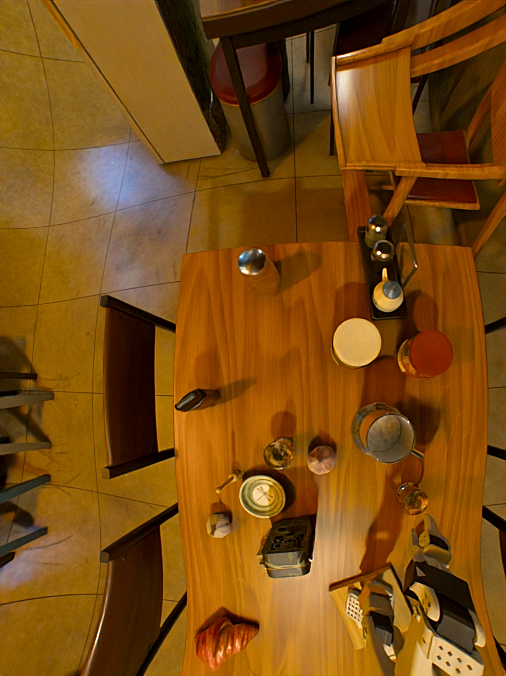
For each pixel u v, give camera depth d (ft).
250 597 1.782
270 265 1.710
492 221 2.462
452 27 2.048
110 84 3.670
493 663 1.573
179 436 1.976
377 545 1.735
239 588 1.799
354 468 1.820
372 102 2.052
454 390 1.796
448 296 1.865
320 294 1.969
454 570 1.640
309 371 1.922
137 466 1.829
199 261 2.105
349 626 1.629
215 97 4.295
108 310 1.687
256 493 1.845
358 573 1.722
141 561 1.775
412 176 2.067
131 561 1.669
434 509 1.717
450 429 1.771
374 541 1.741
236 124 3.921
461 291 1.857
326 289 1.968
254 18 2.412
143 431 1.986
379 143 1.997
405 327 1.880
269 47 3.383
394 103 2.027
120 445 1.690
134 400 1.917
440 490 1.729
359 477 1.810
